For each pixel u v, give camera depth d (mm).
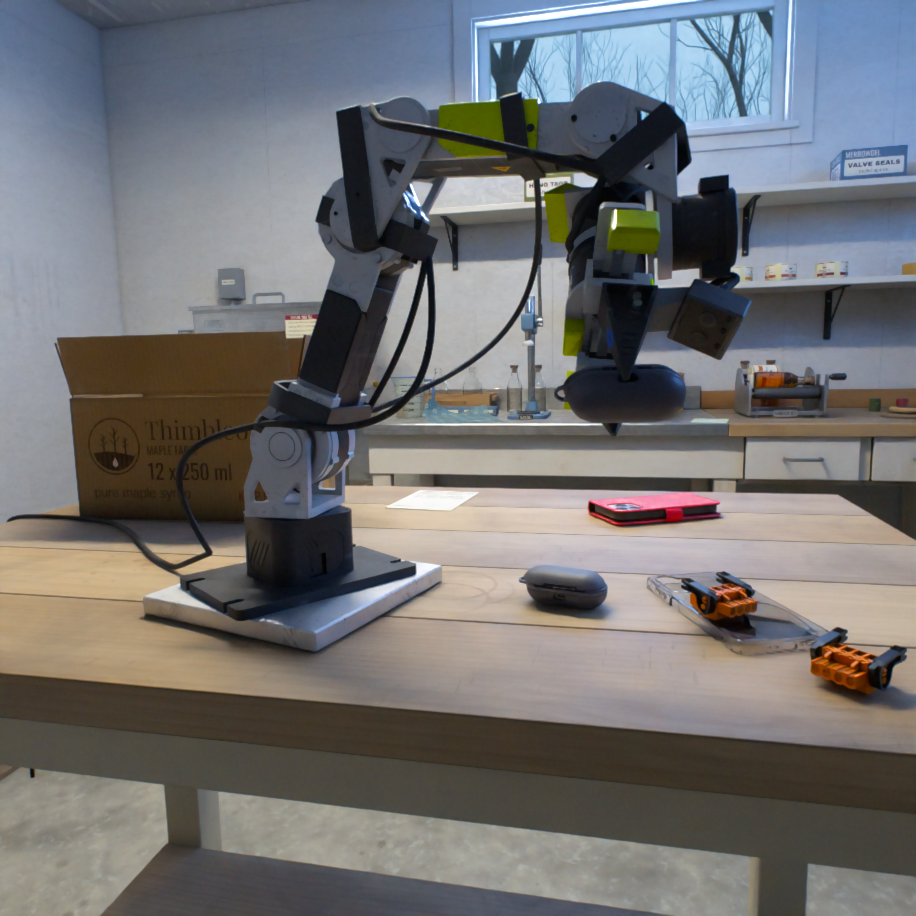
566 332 493
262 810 1742
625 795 491
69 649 543
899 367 2606
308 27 2910
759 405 2706
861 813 458
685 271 2721
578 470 2238
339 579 621
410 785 526
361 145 542
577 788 498
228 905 1147
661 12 2672
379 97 2885
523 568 733
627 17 2699
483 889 1171
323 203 569
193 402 970
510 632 559
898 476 2026
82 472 1015
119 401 990
